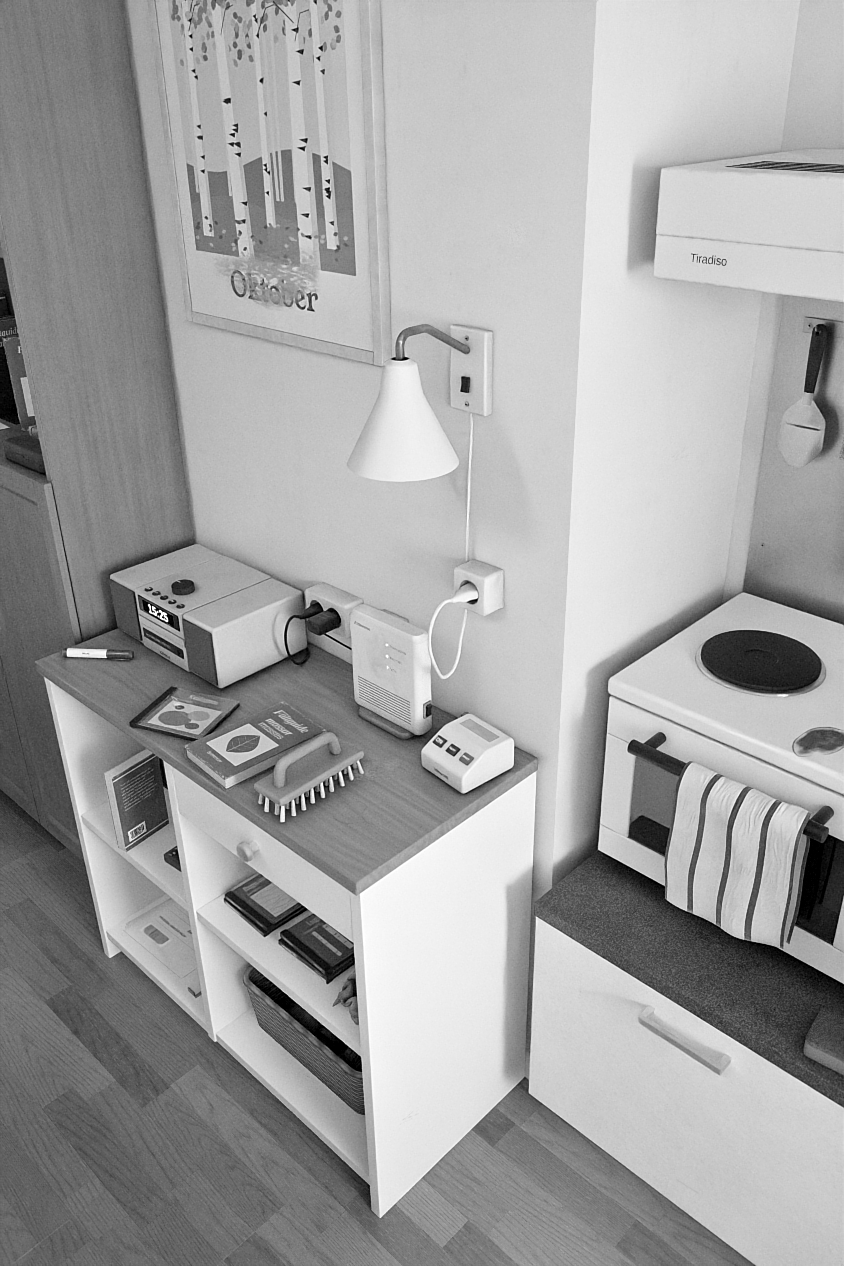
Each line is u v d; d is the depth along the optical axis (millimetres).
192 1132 1945
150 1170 1879
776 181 1188
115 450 2001
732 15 1374
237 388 1920
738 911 1473
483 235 1405
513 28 1264
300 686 1887
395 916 1532
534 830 1769
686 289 1503
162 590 1953
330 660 1968
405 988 1615
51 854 2645
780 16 1456
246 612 1868
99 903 2257
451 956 1686
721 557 1864
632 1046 1634
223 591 1945
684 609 1823
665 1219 1785
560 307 1359
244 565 2046
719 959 1561
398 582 1791
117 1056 2098
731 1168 1571
